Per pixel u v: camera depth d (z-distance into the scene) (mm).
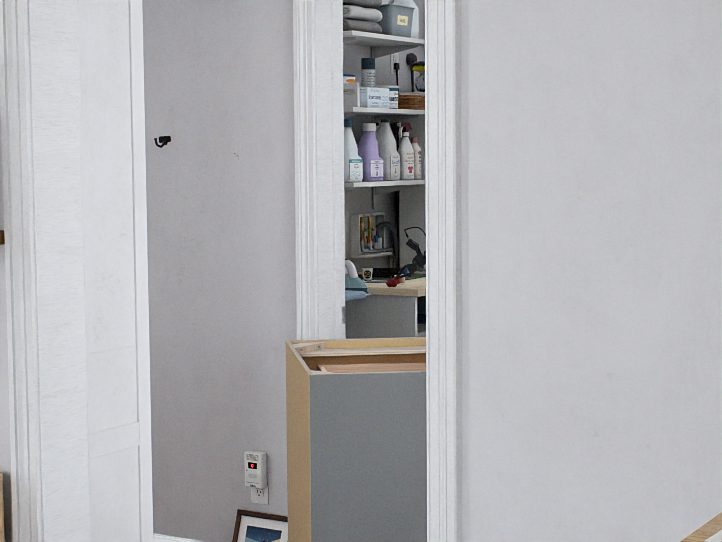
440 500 2556
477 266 2498
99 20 3380
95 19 3368
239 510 4808
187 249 4868
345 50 6526
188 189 4847
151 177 4926
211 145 4782
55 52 3064
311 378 3845
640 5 2310
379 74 6791
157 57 4873
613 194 2358
